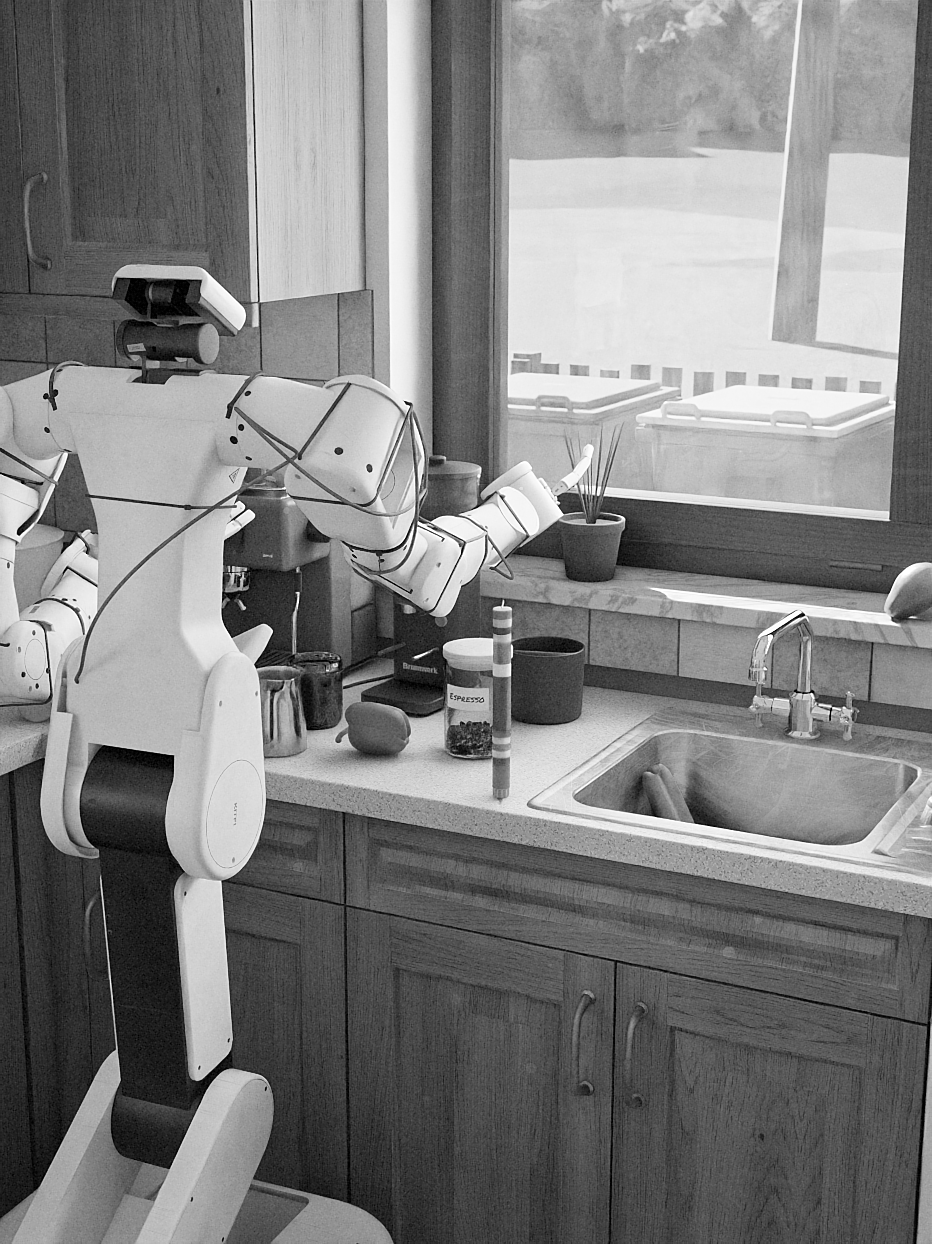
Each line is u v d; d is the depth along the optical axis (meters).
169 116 2.717
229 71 2.655
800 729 2.678
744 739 2.687
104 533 2.134
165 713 2.127
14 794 2.720
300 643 2.958
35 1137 2.852
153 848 2.150
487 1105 2.533
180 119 2.710
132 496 2.114
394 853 2.518
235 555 2.820
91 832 2.176
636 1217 2.462
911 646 2.682
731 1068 2.353
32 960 2.796
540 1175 2.522
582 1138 2.473
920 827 2.348
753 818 2.698
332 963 2.598
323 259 2.880
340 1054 2.626
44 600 2.368
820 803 2.649
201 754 2.097
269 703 2.586
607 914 2.388
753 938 2.299
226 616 3.006
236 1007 2.695
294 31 2.739
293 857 2.599
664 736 2.718
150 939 2.204
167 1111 2.268
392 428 2.076
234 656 2.135
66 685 2.187
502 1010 2.492
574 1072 2.404
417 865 2.501
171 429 2.085
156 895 2.180
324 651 2.943
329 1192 2.689
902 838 2.310
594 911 2.396
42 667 2.218
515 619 3.009
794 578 2.938
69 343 3.292
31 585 3.010
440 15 3.003
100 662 2.155
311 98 2.800
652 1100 2.412
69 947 2.815
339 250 2.919
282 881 2.607
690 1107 2.393
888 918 2.212
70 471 3.353
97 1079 2.319
